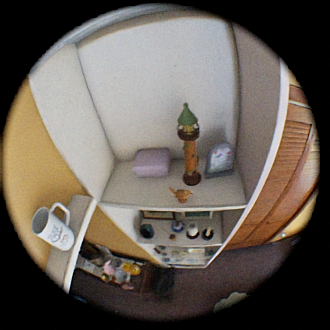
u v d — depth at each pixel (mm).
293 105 388
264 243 1602
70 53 325
